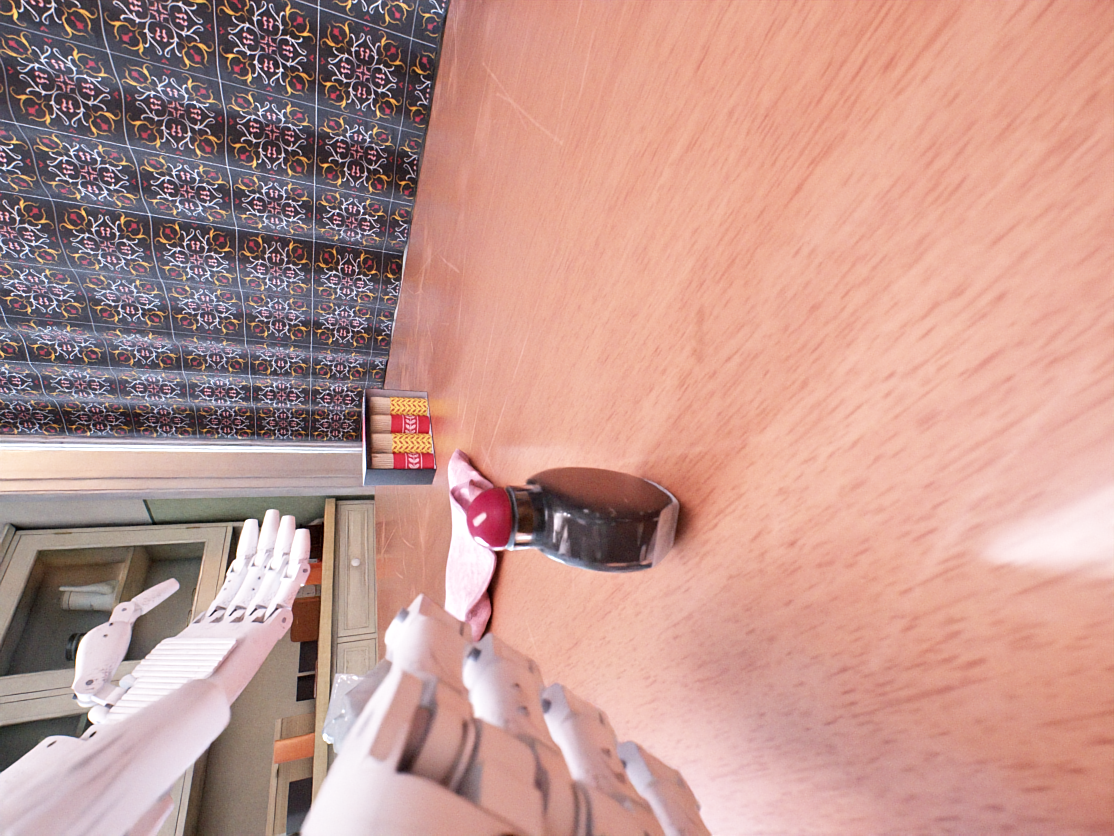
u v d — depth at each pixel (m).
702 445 0.174
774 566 0.145
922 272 0.112
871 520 0.120
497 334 0.392
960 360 0.105
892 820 0.112
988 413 0.100
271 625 0.361
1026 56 0.097
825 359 0.133
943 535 0.106
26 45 0.594
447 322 0.560
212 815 1.828
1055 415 0.091
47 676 1.699
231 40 0.635
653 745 0.191
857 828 0.119
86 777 0.069
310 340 1.006
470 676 0.117
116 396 1.005
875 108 0.124
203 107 0.690
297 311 0.961
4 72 0.613
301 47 0.658
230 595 0.401
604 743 0.106
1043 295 0.093
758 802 0.146
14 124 0.641
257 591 0.402
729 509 0.162
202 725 0.082
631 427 0.215
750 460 0.155
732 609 0.158
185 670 0.329
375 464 0.575
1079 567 0.087
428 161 0.729
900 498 0.114
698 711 0.170
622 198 0.231
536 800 0.067
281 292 0.909
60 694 1.683
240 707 2.047
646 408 0.206
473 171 0.486
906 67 0.117
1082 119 0.089
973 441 0.102
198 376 1.022
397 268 0.939
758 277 0.155
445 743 0.069
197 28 0.620
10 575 1.833
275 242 0.854
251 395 1.088
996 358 0.099
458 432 0.491
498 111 0.418
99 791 0.068
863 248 0.125
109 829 0.069
